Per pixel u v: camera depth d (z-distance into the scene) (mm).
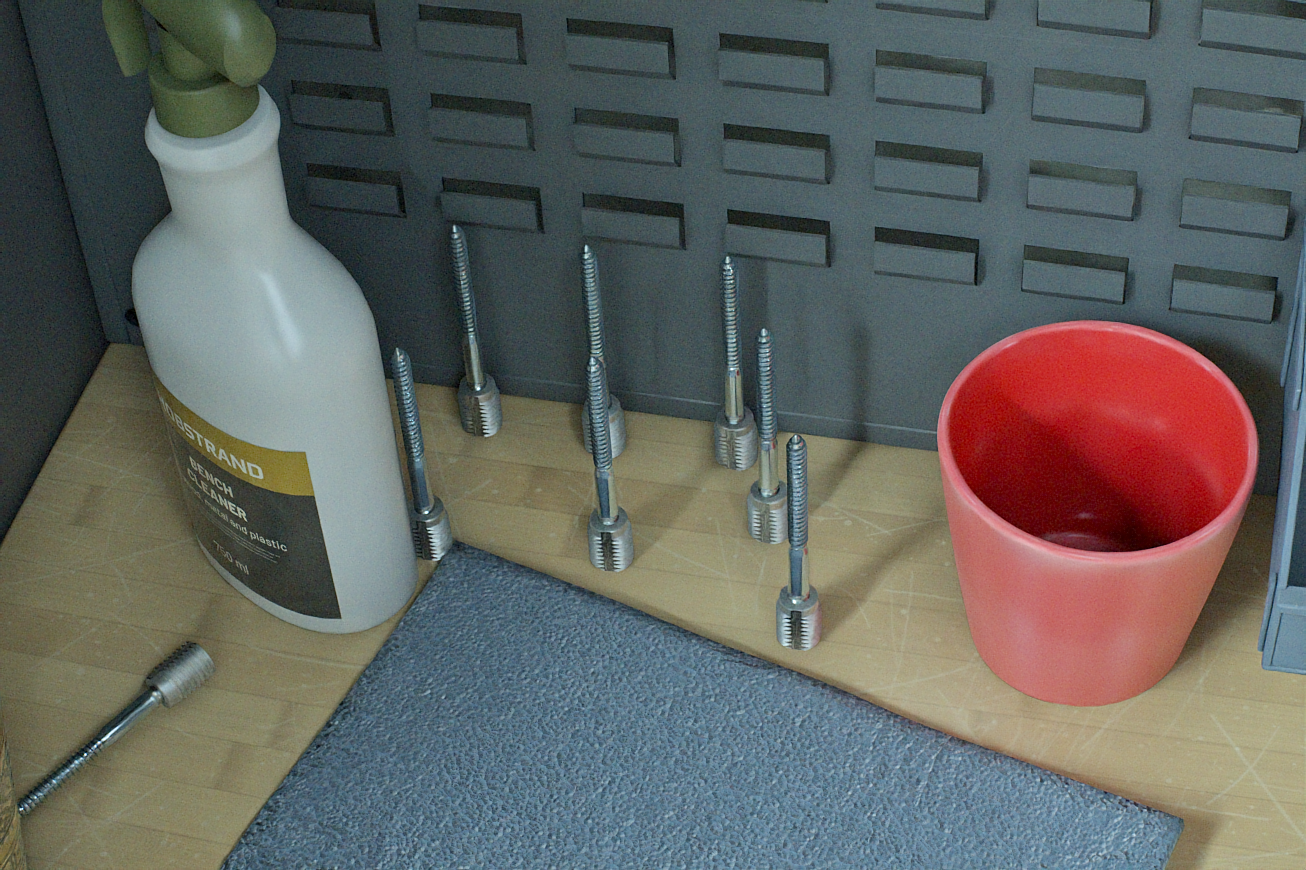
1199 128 773
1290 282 815
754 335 895
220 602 883
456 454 930
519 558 891
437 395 953
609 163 853
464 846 797
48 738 842
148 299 803
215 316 781
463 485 918
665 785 810
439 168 874
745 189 847
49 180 916
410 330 936
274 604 868
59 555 904
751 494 878
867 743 816
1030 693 828
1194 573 766
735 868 785
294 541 834
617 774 815
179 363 803
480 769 819
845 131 818
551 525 901
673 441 928
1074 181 802
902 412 904
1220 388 801
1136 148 792
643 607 871
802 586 834
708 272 878
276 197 767
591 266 862
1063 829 780
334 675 857
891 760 810
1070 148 799
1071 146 799
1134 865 759
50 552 905
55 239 928
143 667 863
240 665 862
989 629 814
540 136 852
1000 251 838
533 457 927
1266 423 863
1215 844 783
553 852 794
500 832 800
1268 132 767
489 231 890
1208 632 847
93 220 935
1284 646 733
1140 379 827
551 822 802
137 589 890
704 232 865
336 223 905
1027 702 830
